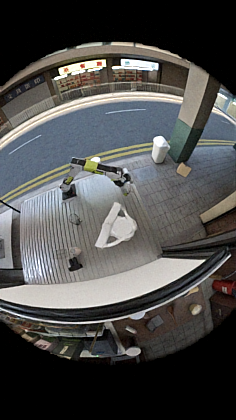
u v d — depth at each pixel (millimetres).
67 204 963
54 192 1036
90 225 867
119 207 904
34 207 987
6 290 358
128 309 171
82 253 775
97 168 640
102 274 699
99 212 909
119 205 912
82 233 843
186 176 1868
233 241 232
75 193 967
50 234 859
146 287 293
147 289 274
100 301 271
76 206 948
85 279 695
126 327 386
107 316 160
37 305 235
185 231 1470
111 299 273
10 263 1168
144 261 720
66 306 248
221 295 759
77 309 182
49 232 858
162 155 1856
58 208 954
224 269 292
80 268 724
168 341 664
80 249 788
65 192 913
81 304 262
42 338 142
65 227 871
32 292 405
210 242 404
